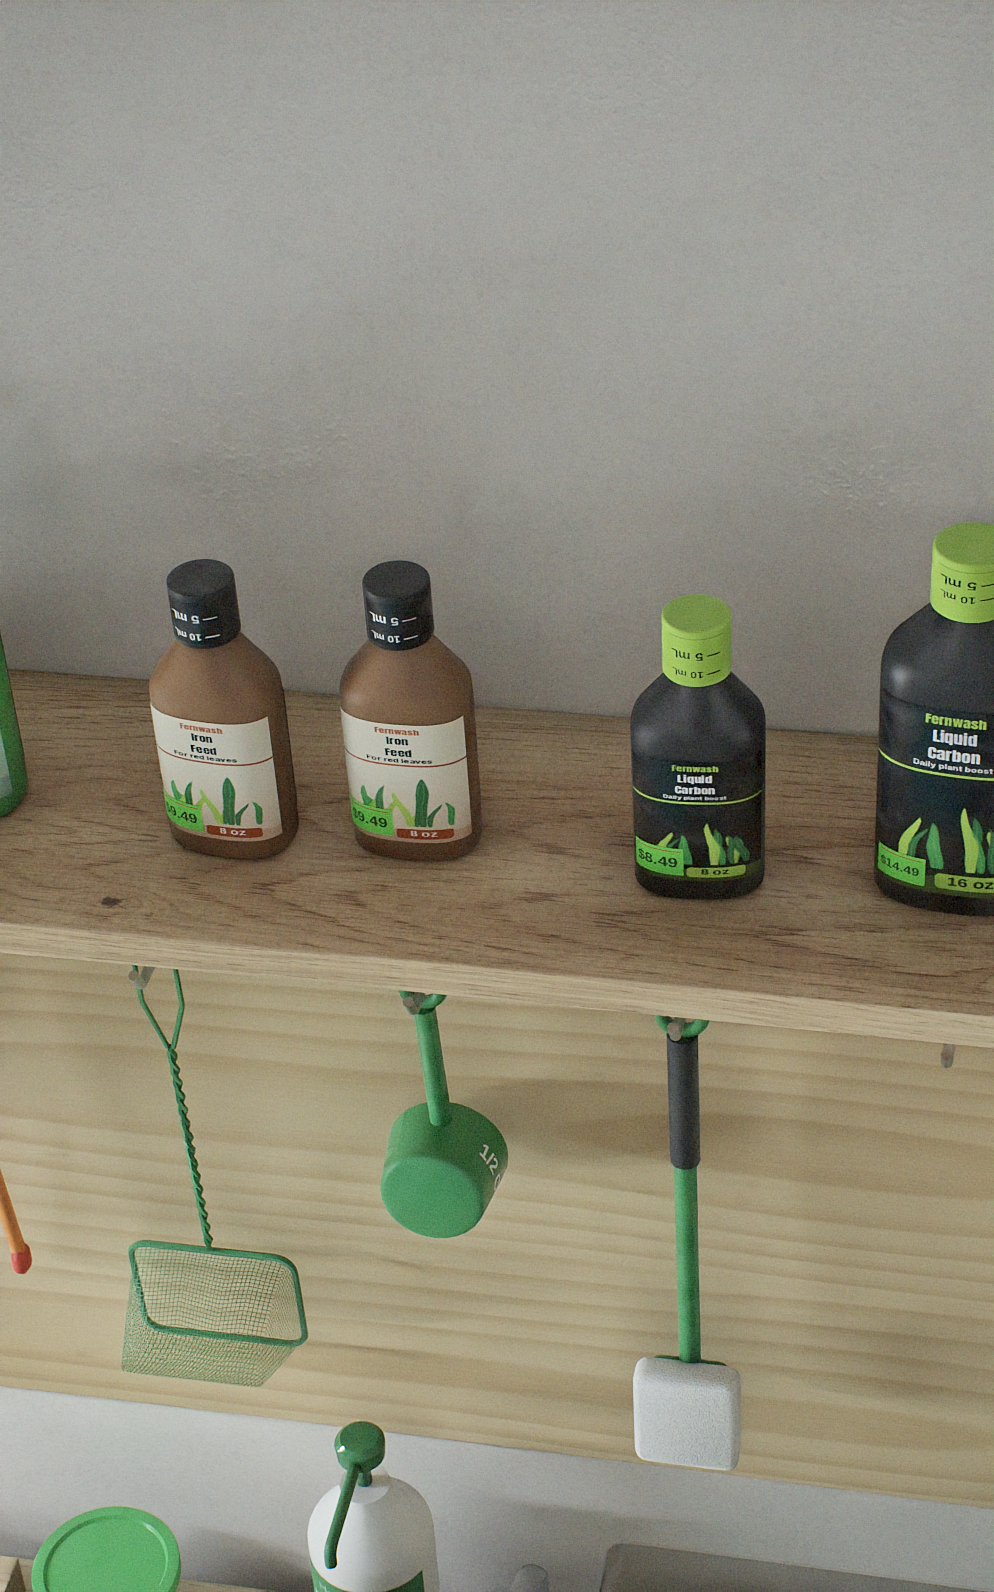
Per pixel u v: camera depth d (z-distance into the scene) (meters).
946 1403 1.758
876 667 1.450
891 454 1.372
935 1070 1.591
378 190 1.337
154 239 1.375
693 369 1.364
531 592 1.461
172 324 1.403
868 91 1.262
